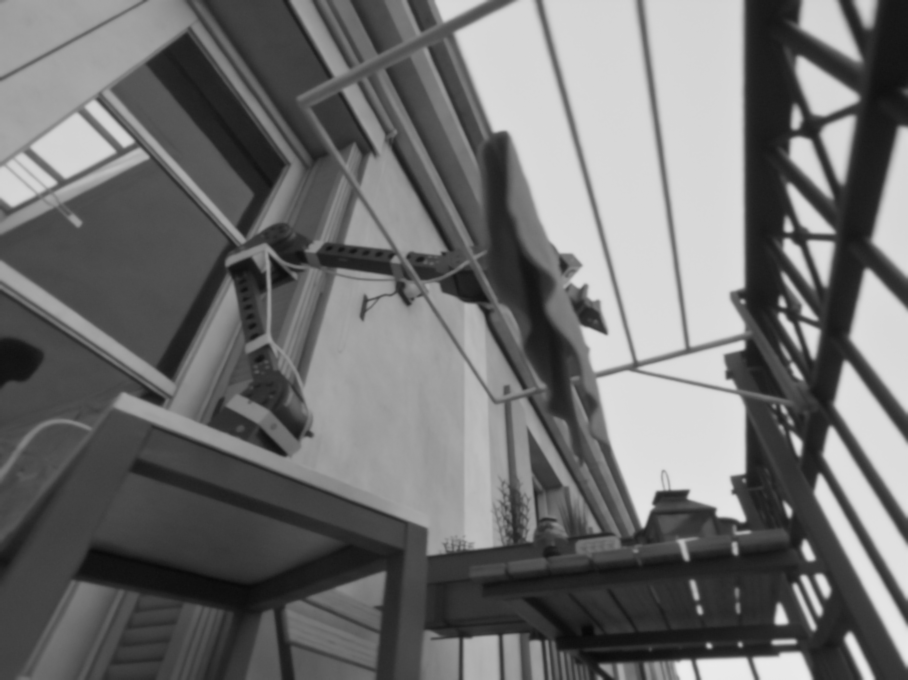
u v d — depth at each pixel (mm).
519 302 352
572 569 567
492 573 591
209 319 1247
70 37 1078
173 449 386
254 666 790
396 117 393
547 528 712
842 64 316
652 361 617
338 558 577
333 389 1220
